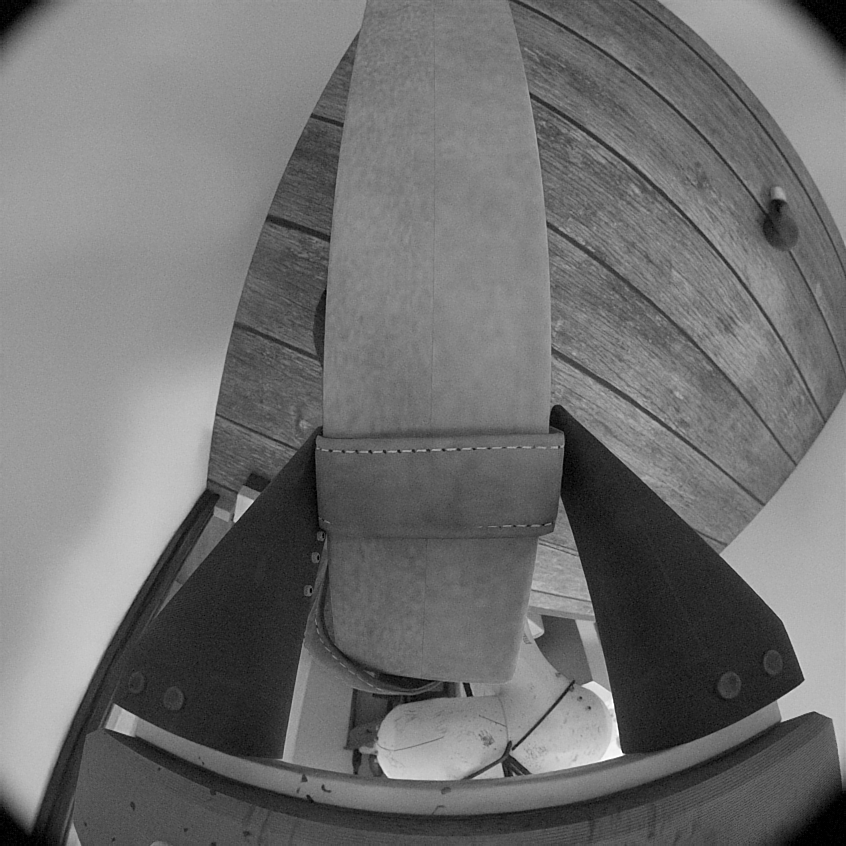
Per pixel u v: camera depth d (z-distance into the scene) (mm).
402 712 274
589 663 1255
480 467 74
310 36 171
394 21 69
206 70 117
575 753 212
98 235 125
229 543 65
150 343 231
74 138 73
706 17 127
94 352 165
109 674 231
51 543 154
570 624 1460
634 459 485
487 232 74
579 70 234
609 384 425
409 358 79
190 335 296
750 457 485
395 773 220
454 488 76
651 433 461
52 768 97
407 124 73
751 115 209
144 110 101
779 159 229
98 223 120
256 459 494
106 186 111
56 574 161
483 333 76
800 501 465
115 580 264
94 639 221
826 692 208
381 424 81
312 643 90
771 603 439
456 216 74
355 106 75
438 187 74
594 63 225
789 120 175
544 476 73
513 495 74
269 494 77
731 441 467
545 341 74
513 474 73
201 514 484
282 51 161
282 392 439
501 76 67
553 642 1441
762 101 187
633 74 224
